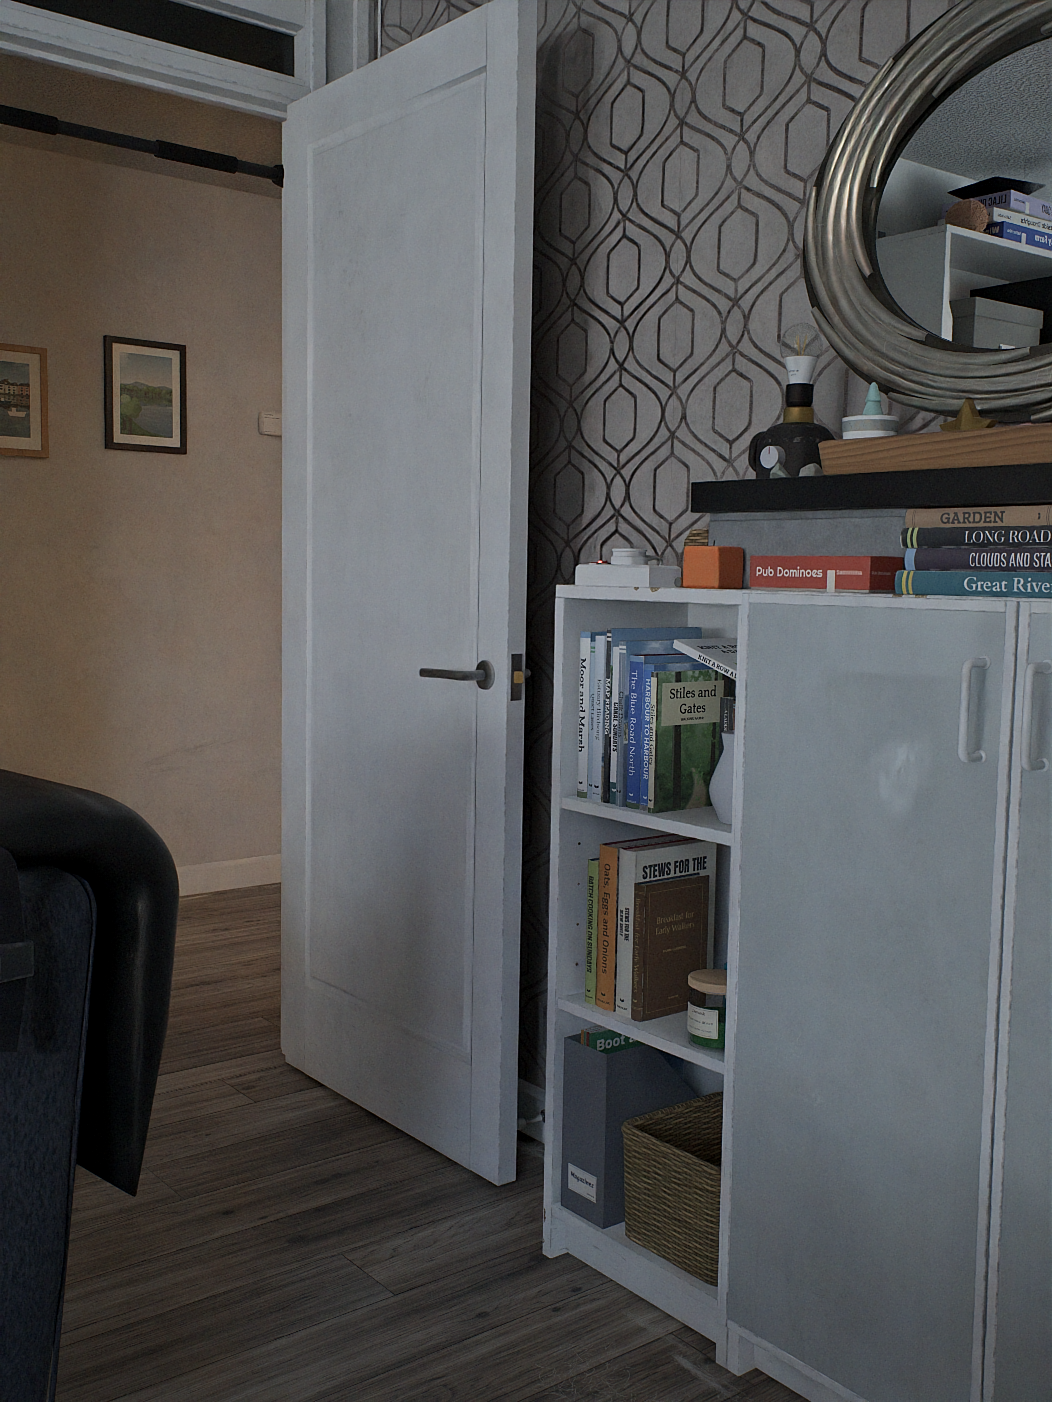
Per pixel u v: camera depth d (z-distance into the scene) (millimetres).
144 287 4353
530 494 2626
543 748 2628
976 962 1559
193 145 4047
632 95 2366
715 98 2219
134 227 4319
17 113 2607
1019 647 1498
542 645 2617
